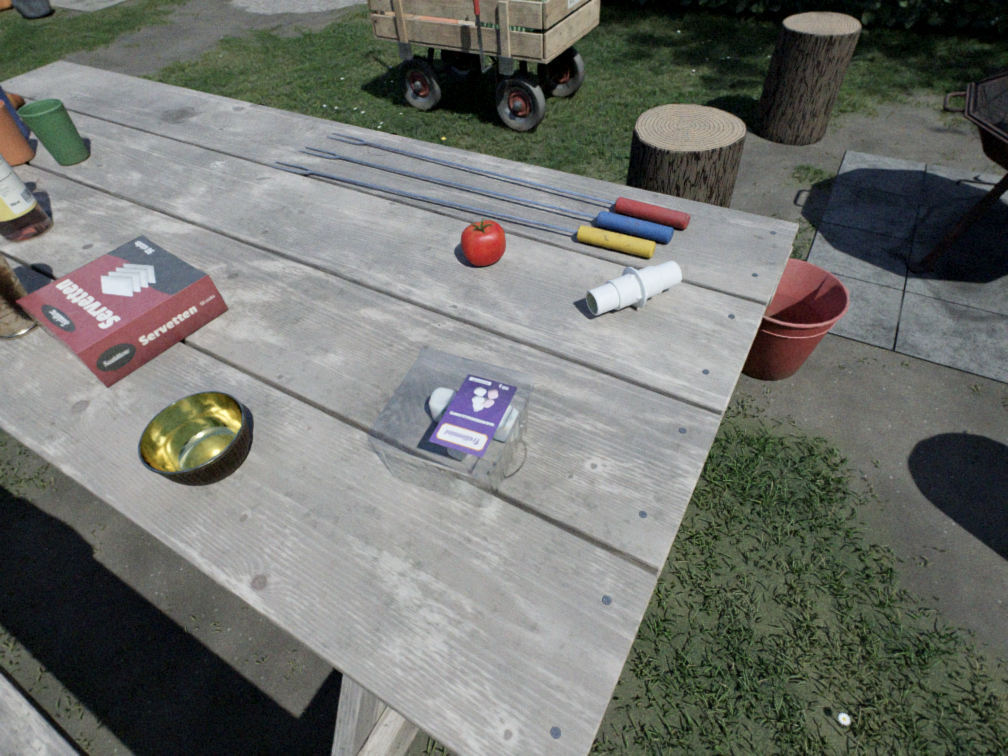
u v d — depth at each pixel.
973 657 1.072
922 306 1.726
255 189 0.970
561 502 0.528
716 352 0.644
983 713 1.008
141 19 4.465
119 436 0.615
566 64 2.818
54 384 0.676
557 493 0.534
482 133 2.713
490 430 0.499
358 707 0.642
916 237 1.957
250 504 0.547
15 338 0.737
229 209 0.930
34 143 1.158
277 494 0.552
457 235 0.837
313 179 0.982
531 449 0.570
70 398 0.659
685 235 0.801
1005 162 1.539
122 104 1.275
